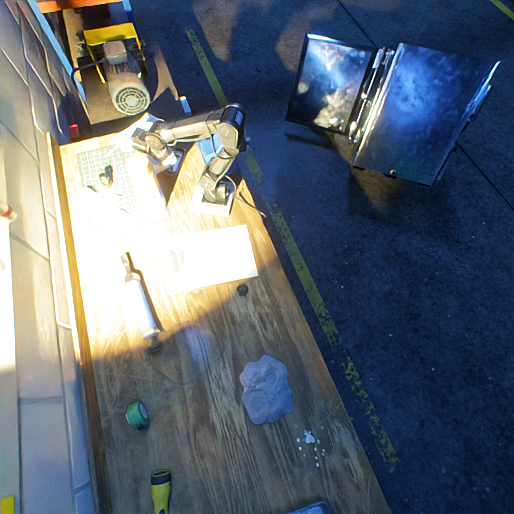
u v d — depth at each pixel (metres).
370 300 2.006
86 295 1.072
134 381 0.960
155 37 3.111
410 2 3.412
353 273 2.083
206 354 0.997
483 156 2.522
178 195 1.250
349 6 3.375
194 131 0.907
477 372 1.832
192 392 0.950
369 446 1.668
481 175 2.441
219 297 1.076
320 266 2.101
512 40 3.143
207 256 1.135
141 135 1.021
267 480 0.860
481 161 2.500
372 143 2.012
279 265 1.129
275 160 2.476
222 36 3.134
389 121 1.926
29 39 1.507
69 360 0.887
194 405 0.935
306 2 3.398
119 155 1.327
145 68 1.808
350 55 2.181
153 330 0.977
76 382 0.886
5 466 0.548
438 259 2.134
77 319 0.974
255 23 3.231
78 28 2.257
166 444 0.892
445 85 1.769
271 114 2.689
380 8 3.364
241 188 1.268
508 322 1.959
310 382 0.966
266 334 1.026
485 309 1.992
